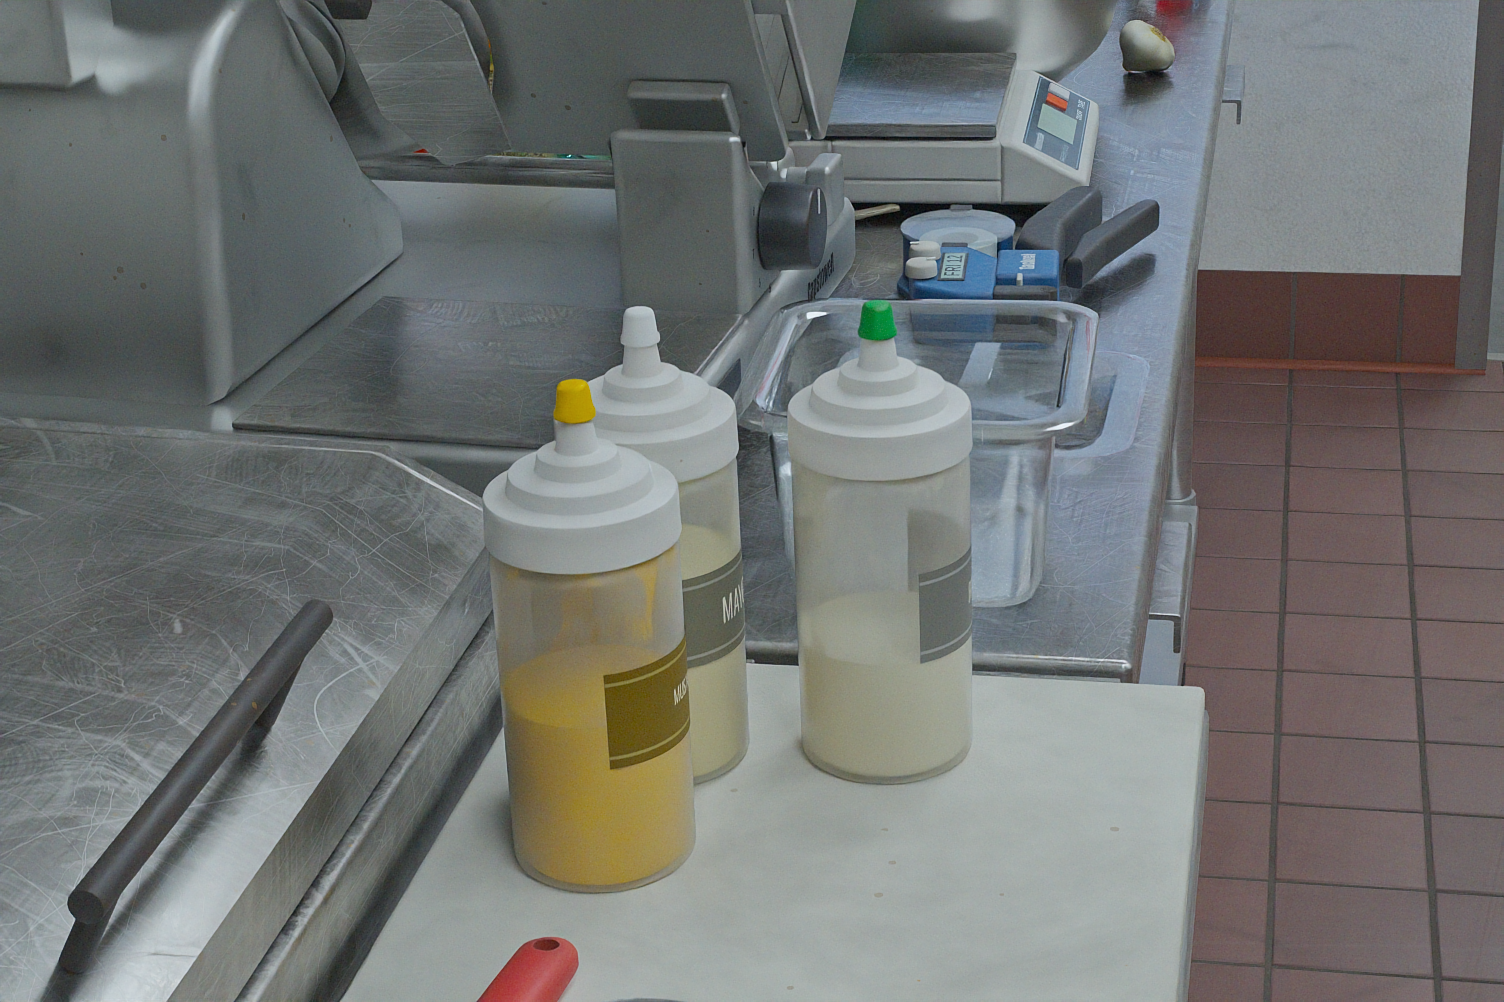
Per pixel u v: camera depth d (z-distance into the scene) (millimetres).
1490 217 3907
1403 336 4004
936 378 1035
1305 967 2564
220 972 864
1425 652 3163
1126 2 2371
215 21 1311
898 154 1790
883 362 1021
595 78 1412
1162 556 1534
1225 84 2503
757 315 1436
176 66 1294
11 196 1329
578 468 948
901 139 1793
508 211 1626
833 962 947
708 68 1387
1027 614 1231
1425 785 2876
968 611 1057
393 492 1134
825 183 1560
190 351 1330
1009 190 1788
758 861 1013
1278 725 3014
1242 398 3946
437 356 1379
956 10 1964
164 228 1312
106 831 874
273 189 1367
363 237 1481
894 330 1020
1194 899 1023
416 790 1035
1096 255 1642
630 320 1019
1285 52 3872
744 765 1083
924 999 924
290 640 929
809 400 1038
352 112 1469
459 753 1088
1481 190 3894
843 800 1053
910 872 1001
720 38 1365
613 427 1015
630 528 941
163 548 1063
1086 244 1645
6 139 1320
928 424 1011
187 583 1033
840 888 993
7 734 922
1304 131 3912
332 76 1415
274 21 1355
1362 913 2645
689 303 1433
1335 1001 2507
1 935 813
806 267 1437
